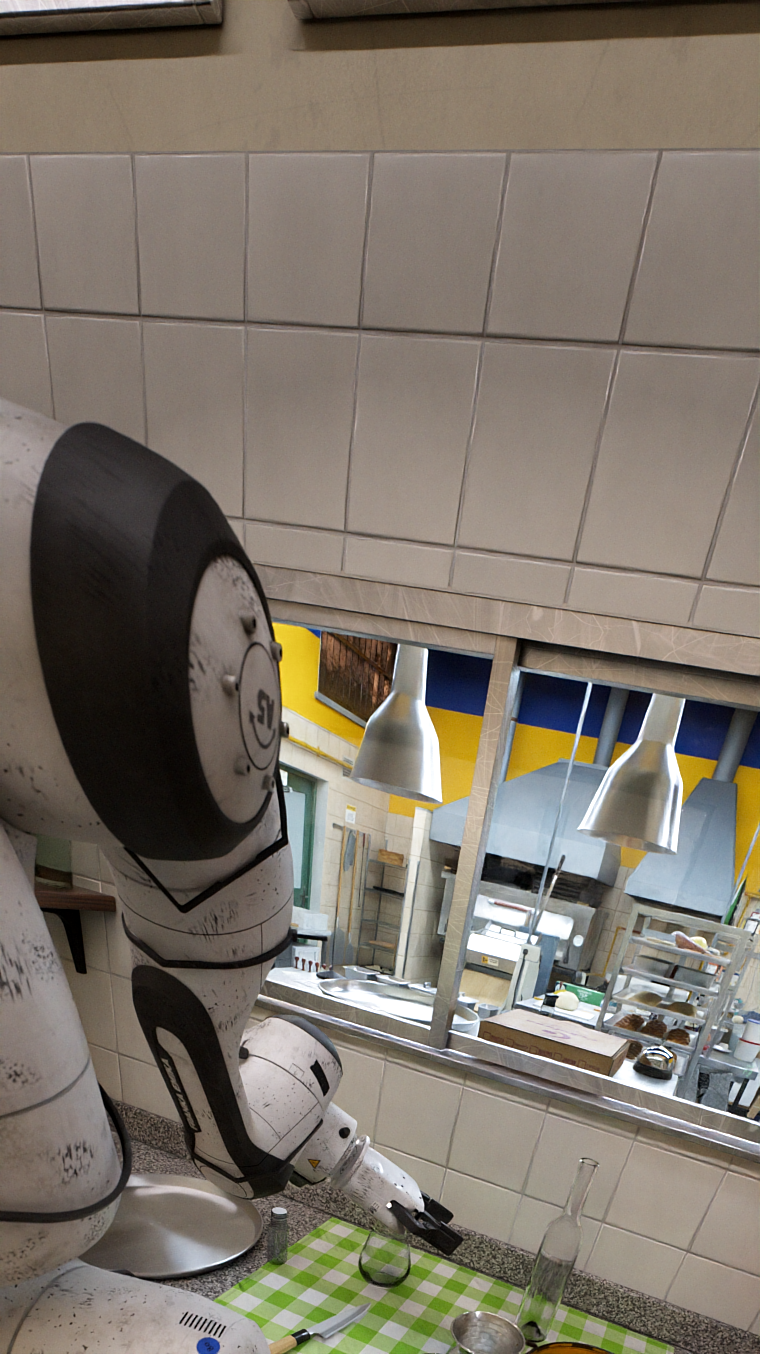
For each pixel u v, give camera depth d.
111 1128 1.373
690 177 0.575
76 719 0.189
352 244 0.666
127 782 0.203
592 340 0.639
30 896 0.222
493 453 0.701
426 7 0.579
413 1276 1.137
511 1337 0.956
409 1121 1.129
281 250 0.686
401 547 0.766
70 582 0.171
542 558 0.728
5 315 0.798
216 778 0.214
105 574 0.171
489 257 0.638
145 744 0.194
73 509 0.167
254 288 0.707
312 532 0.790
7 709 0.191
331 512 0.774
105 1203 0.282
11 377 0.825
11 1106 0.231
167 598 0.177
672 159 0.574
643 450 0.661
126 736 0.192
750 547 0.666
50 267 0.761
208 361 0.750
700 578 0.690
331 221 0.664
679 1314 1.094
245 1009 0.429
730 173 0.566
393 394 0.708
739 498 0.653
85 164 0.709
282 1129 0.568
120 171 0.702
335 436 0.741
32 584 0.171
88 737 0.192
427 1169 1.162
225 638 0.194
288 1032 0.571
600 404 0.657
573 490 0.693
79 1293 0.354
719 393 0.626
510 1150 1.086
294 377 0.730
